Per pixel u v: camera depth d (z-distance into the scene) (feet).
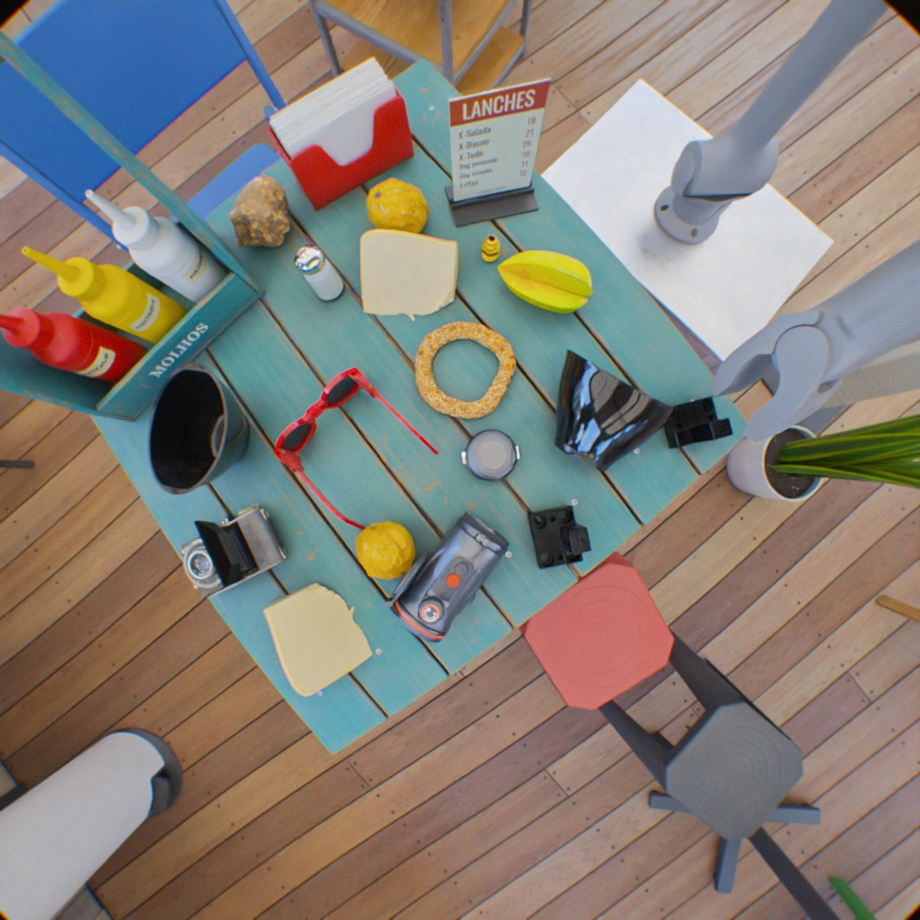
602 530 1.585
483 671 3.978
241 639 1.608
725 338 1.891
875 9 0.949
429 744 3.970
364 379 1.499
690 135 1.922
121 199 4.215
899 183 3.995
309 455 1.620
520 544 1.591
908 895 3.796
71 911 3.785
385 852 3.948
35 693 4.087
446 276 1.500
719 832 2.449
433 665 1.587
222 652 4.047
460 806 3.943
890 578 3.888
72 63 1.638
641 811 3.893
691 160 1.517
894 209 3.989
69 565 4.115
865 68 4.039
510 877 3.908
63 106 0.816
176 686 4.050
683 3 4.107
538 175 1.628
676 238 1.889
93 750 3.716
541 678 3.962
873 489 3.918
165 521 1.629
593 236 1.616
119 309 1.279
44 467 4.152
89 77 1.690
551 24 4.140
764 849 3.278
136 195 4.211
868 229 3.991
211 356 1.669
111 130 1.839
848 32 1.013
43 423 4.167
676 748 2.525
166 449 1.390
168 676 4.055
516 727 3.954
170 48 1.772
